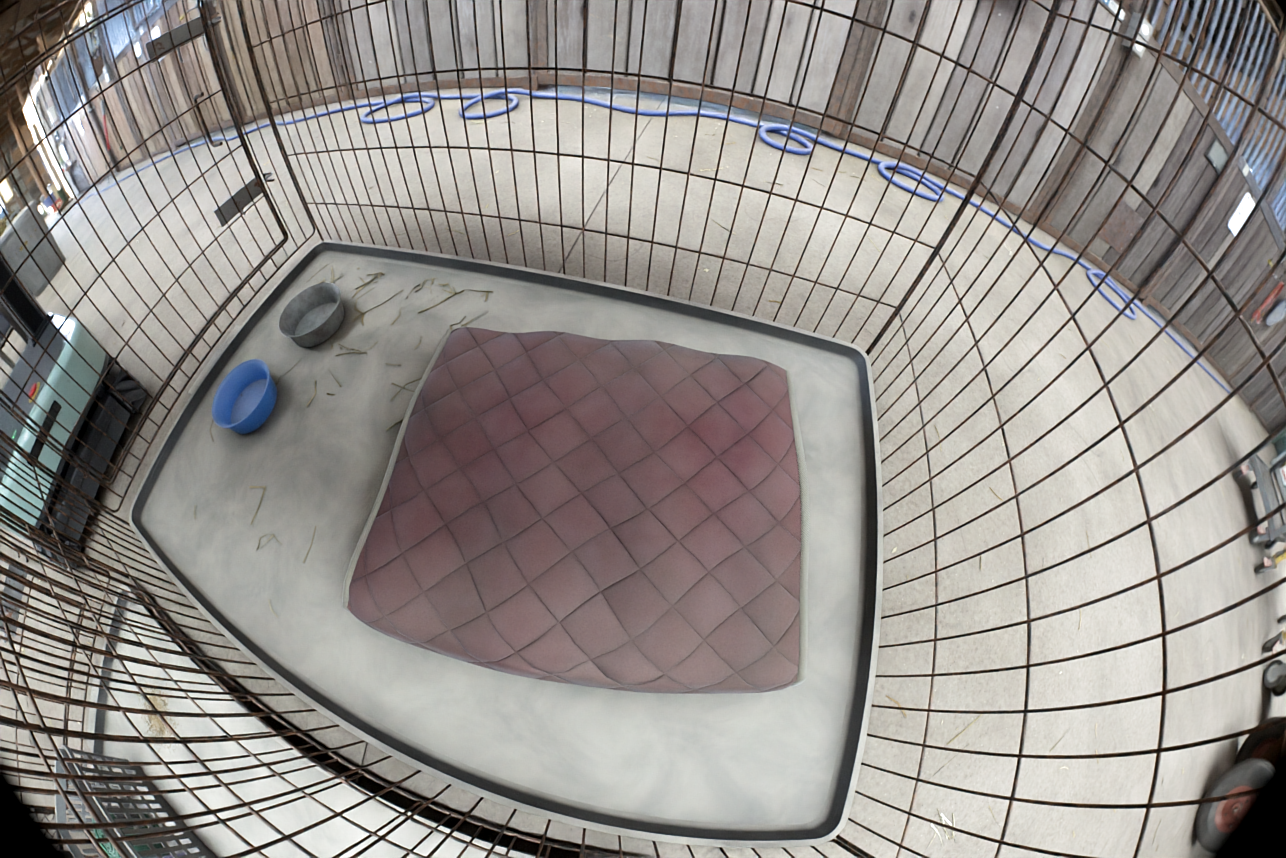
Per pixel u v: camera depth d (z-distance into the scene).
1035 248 1.197
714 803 0.299
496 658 0.325
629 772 0.321
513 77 1.485
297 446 0.501
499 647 0.329
